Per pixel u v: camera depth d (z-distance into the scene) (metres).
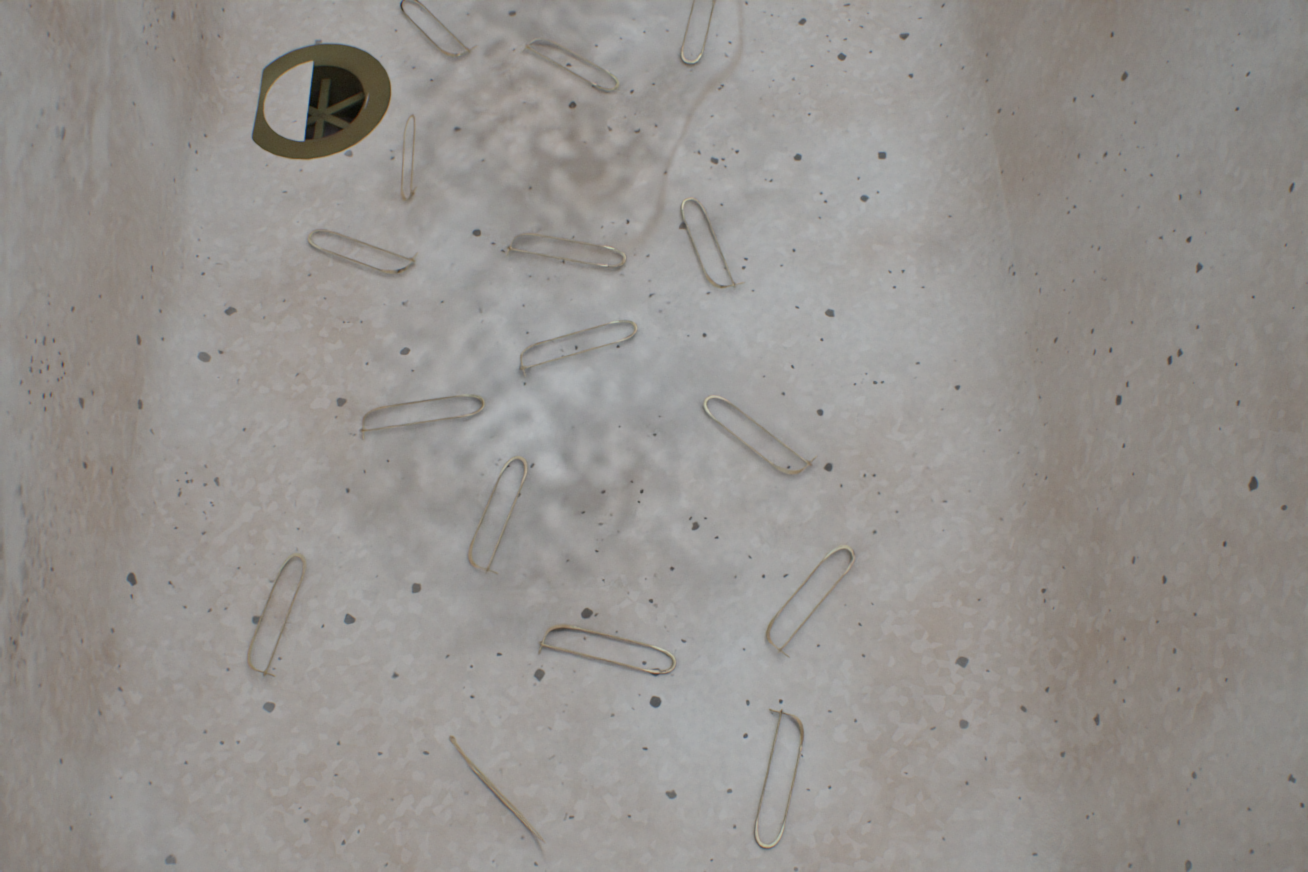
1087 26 0.495
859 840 0.454
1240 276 0.404
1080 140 0.491
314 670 0.486
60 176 0.455
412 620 0.493
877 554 0.498
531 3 0.619
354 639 0.490
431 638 0.490
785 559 0.499
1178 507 0.417
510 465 0.518
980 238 0.542
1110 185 0.471
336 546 0.506
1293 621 0.365
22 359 0.425
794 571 0.497
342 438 0.525
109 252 0.490
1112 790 0.424
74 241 0.463
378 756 0.472
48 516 0.436
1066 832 0.439
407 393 0.533
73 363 0.459
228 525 0.511
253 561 0.504
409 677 0.484
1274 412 0.384
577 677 0.482
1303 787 0.351
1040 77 0.520
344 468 0.520
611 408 0.527
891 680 0.478
